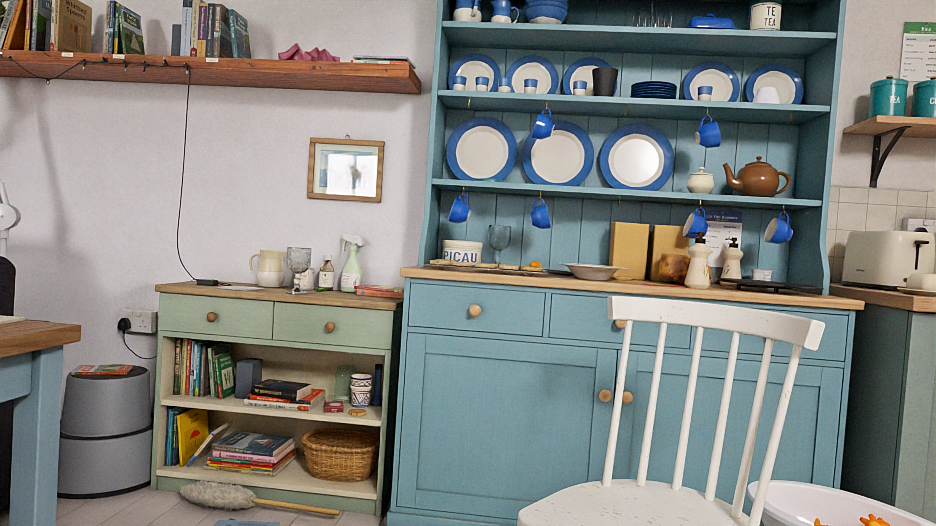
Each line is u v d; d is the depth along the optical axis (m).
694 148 2.242
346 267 2.345
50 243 2.552
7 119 2.556
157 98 2.485
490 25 2.089
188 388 2.260
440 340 1.927
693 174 2.073
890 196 2.197
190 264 2.491
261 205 2.452
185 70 2.241
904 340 1.672
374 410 2.228
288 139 2.432
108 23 2.268
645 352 1.862
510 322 1.902
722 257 2.238
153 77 2.384
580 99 2.064
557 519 1.176
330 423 2.413
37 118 2.542
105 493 2.117
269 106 2.437
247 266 2.466
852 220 2.213
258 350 2.435
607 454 1.378
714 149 2.235
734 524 1.207
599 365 1.878
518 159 2.310
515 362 1.912
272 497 2.165
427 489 1.954
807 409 1.825
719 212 2.235
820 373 1.811
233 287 2.196
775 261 2.224
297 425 2.427
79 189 2.532
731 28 2.039
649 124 2.256
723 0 2.200
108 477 2.124
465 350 1.920
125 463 2.160
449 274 1.901
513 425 1.919
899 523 1.444
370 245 2.410
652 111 2.143
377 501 2.113
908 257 1.882
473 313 1.873
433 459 1.949
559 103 2.117
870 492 1.782
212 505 2.077
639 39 2.104
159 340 2.179
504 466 1.926
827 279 1.945
